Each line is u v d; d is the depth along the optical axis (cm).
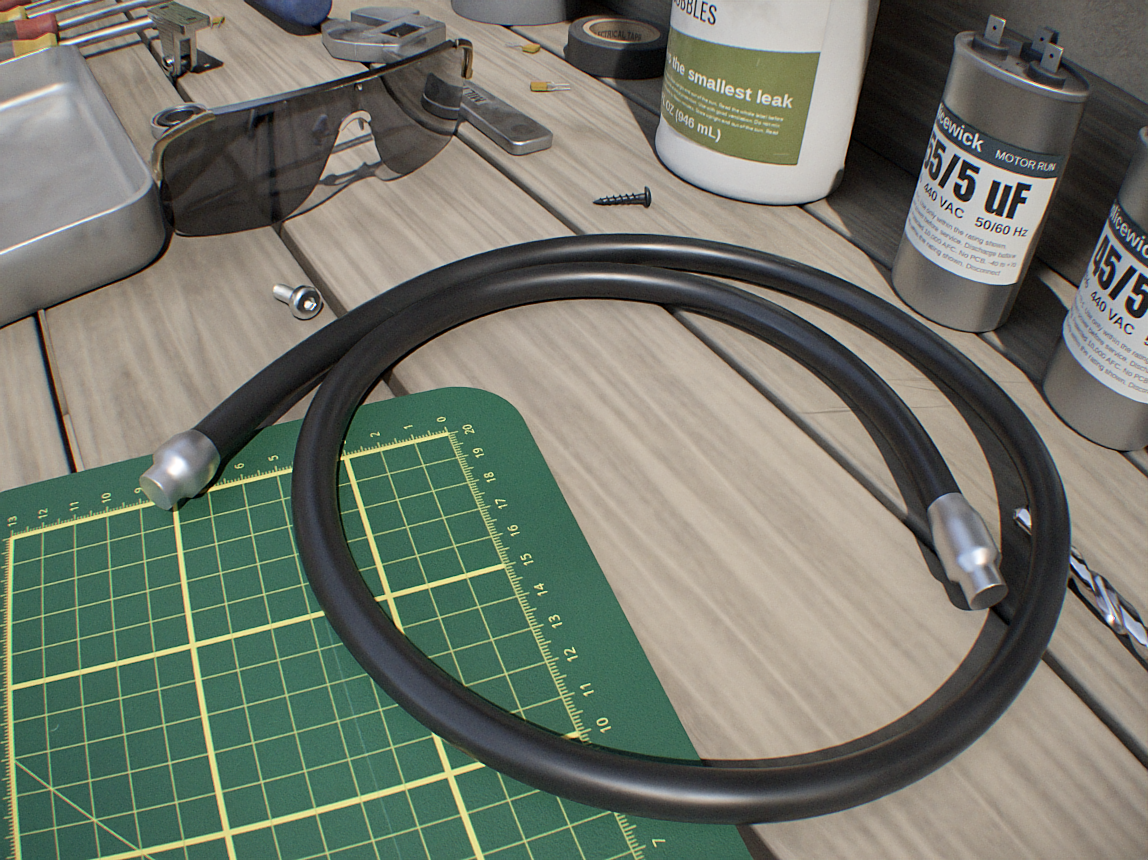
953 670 21.4
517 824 17.9
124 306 30.2
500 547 23.2
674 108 36.7
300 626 21.1
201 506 23.5
